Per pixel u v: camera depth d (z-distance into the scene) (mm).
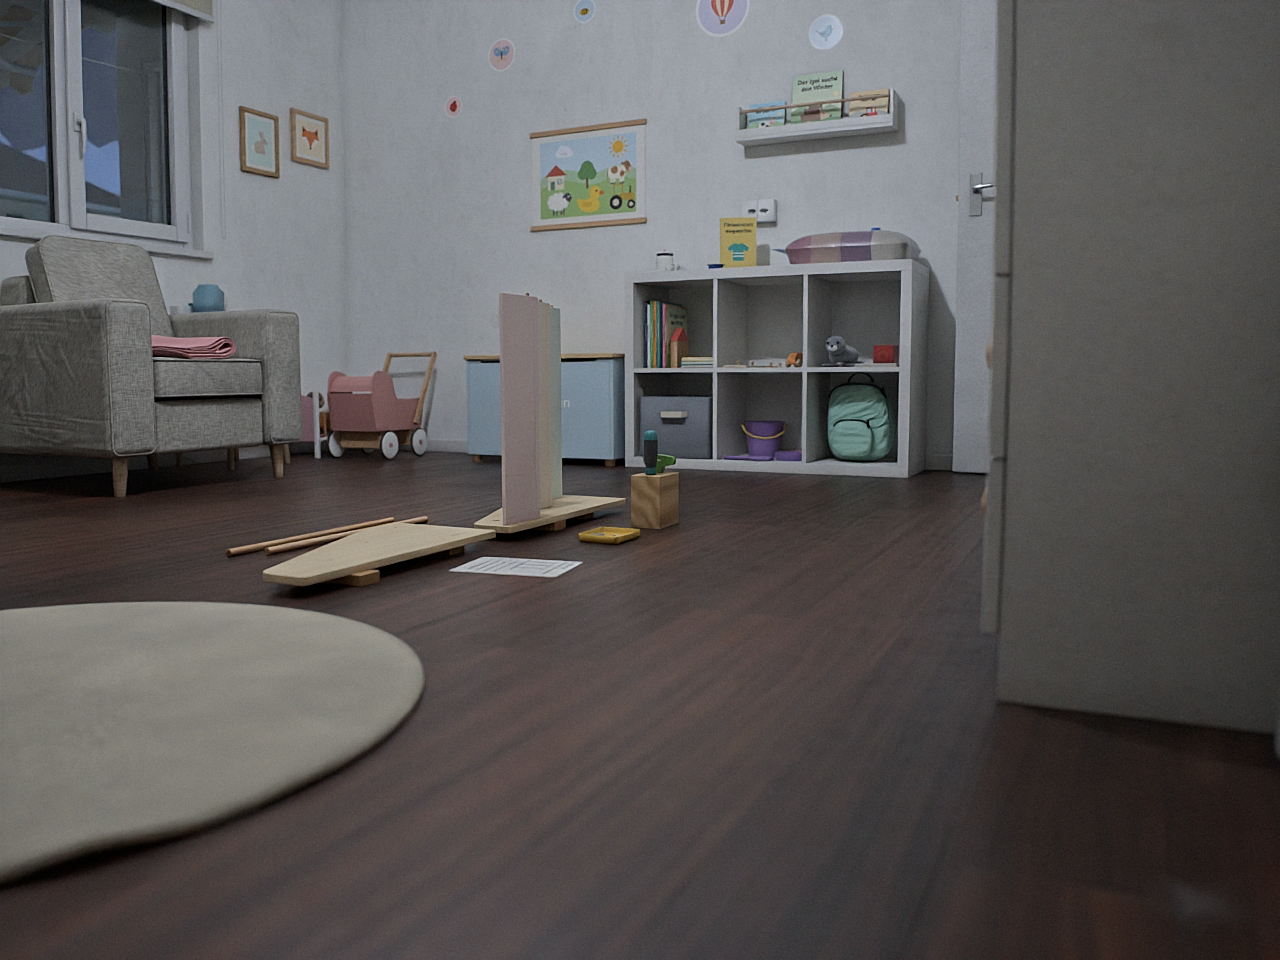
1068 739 977
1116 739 974
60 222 3696
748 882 705
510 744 977
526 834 782
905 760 930
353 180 4943
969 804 831
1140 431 1011
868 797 848
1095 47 995
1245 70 938
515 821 806
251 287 4475
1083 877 703
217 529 2371
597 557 1995
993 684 1157
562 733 1008
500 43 4506
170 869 718
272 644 1313
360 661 1228
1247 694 988
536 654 1297
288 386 3554
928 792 856
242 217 4408
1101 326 1018
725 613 1519
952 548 2080
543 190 4474
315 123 4761
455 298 4738
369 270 4948
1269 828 770
